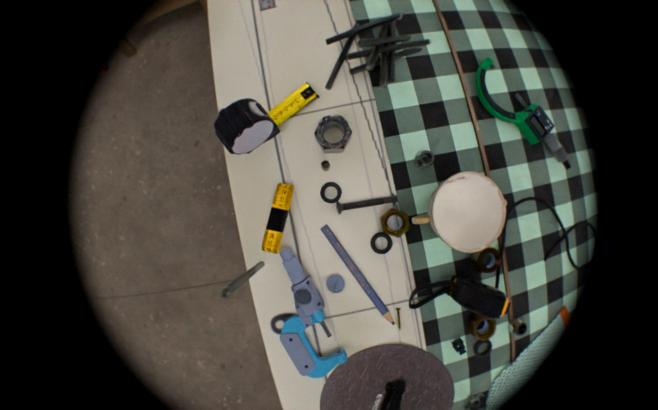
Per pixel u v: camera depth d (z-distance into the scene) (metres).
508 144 0.334
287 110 0.332
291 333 0.311
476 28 0.341
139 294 1.122
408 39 0.333
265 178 0.337
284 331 0.313
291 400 0.325
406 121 0.336
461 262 0.328
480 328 0.324
